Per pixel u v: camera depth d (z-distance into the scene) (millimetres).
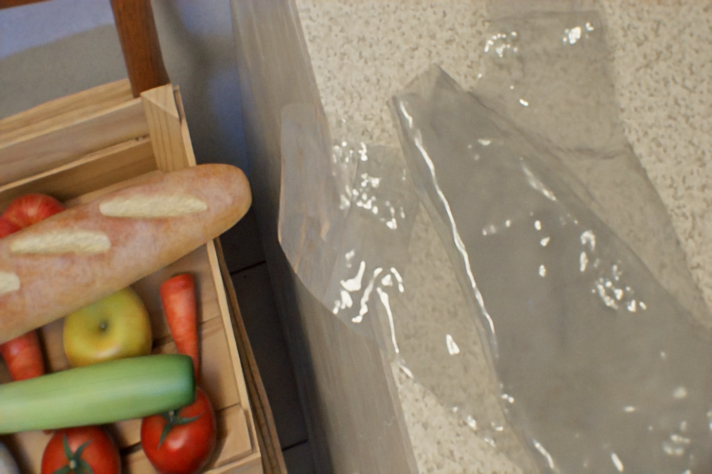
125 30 1049
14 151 1008
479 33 714
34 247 926
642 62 711
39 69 1232
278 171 1094
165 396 969
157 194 943
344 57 707
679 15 721
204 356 1061
